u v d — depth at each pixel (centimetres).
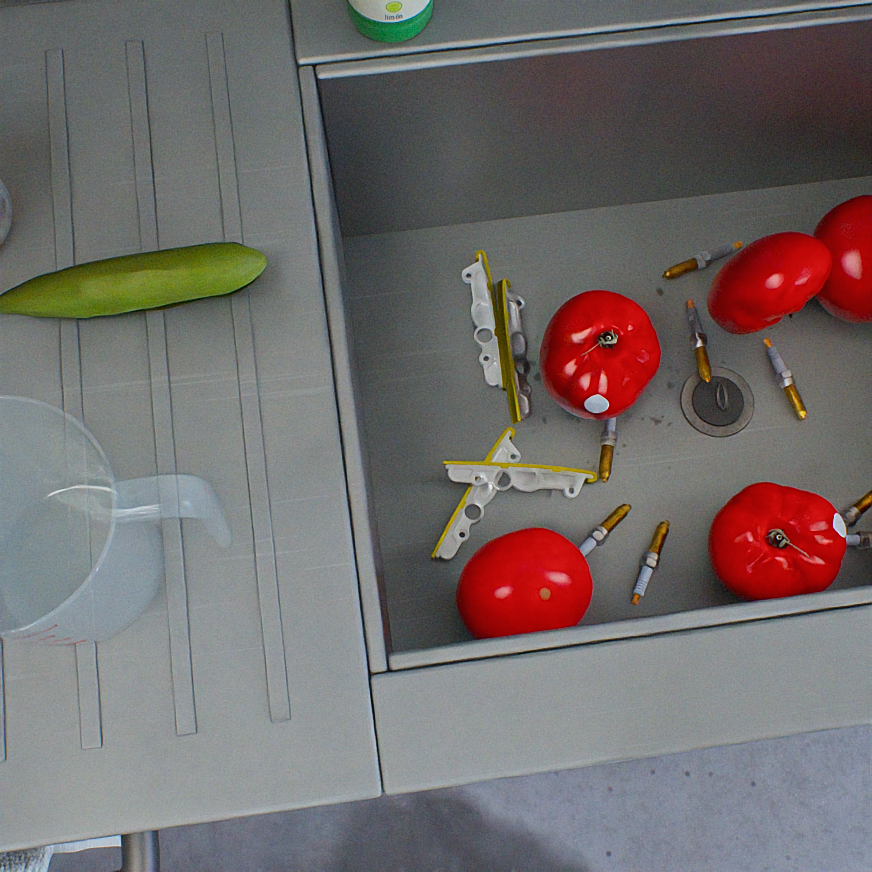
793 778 150.1
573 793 149.0
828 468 96.2
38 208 73.7
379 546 89.8
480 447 96.0
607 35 78.4
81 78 76.3
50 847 70.6
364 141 85.8
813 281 90.3
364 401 96.9
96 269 68.9
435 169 91.4
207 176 74.6
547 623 86.1
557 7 78.7
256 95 76.3
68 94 76.0
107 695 65.5
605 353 92.1
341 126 83.3
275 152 75.2
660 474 95.7
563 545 87.8
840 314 96.9
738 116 90.0
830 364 98.8
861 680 66.7
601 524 93.6
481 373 97.8
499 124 86.1
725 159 96.7
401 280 99.9
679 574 93.5
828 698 66.4
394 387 97.3
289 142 75.4
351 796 64.4
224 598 67.2
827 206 102.9
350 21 78.0
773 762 150.6
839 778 150.3
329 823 147.3
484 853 146.7
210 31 77.6
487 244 101.1
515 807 148.3
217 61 76.6
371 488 87.6
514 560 86.0
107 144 75.1
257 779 64.5
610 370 91.1
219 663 66.1
